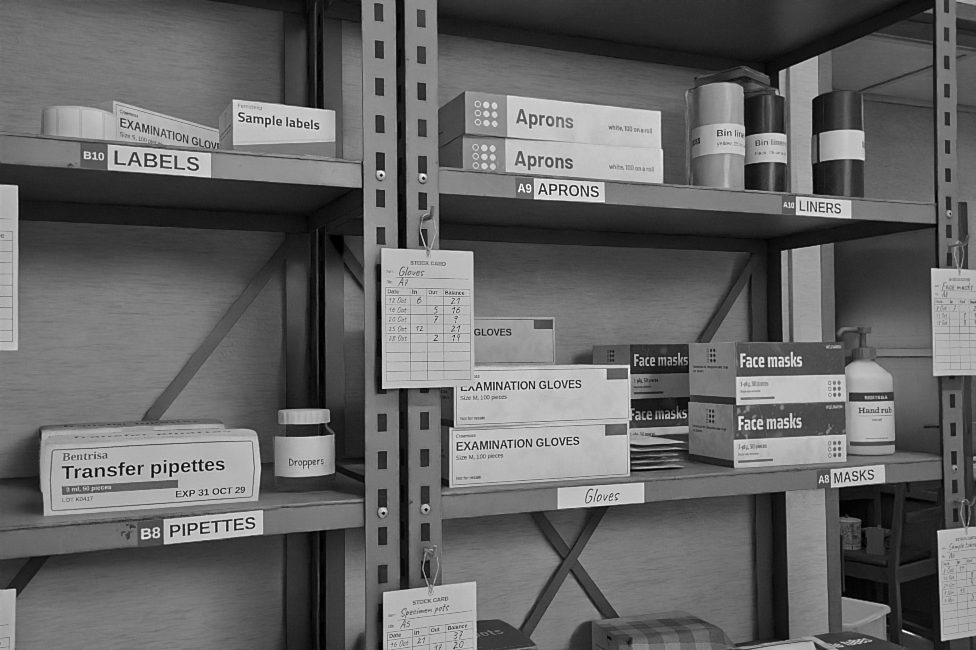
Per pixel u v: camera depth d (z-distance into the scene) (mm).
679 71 1671
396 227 1017
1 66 1240
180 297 1320
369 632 994
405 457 1024
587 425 1138
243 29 1366
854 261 4987
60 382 1257
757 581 1692
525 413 1107
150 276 1305
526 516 1527
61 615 1251
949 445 1339
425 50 1036
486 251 1511
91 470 932
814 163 1350
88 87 1281
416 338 1006
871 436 1366
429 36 1039
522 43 1525
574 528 1562
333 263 1395
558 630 1545
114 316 1286
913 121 5626
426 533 1022
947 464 1337
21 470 1236
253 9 1372
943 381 1338
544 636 1534
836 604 1780
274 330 1371
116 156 910
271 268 1357
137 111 1049
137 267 1299
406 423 1021
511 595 1513
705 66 1669
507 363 1335
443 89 1488
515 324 1341
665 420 1451
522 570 1522
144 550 1293
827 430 1288
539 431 1114
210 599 1326
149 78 1312
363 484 1106
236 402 1347
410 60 1029
